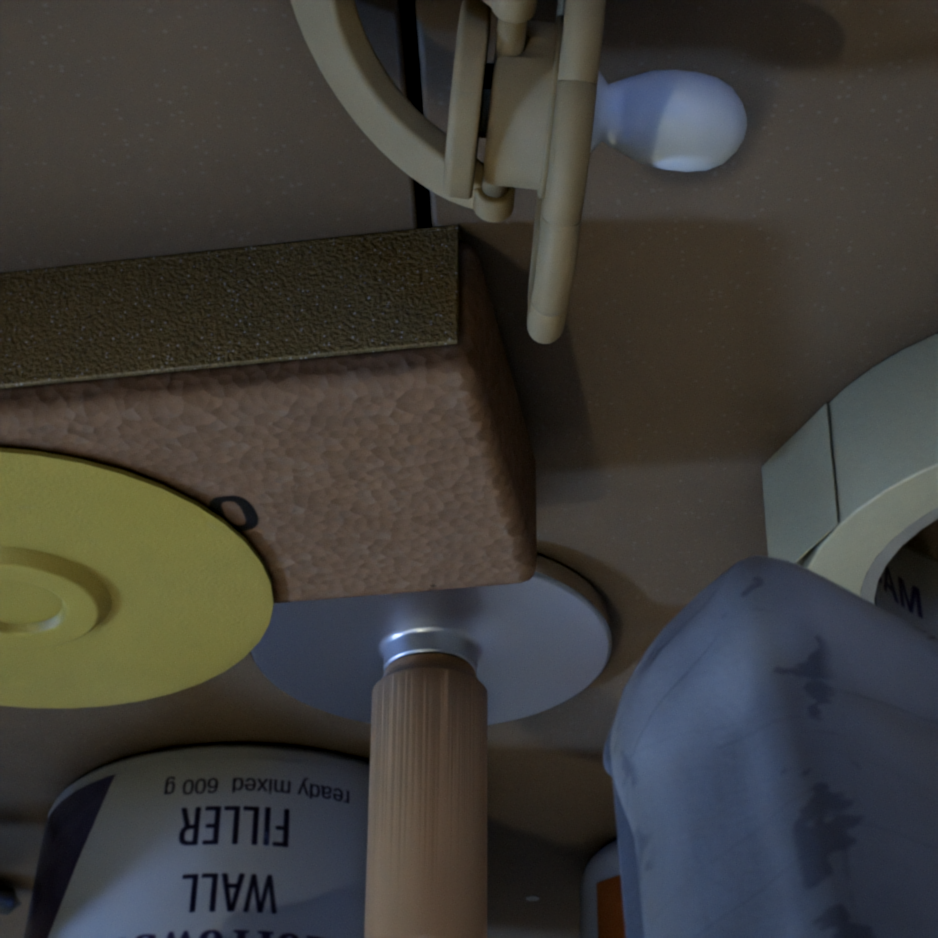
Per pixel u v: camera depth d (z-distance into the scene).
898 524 0.364
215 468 0.345
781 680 0.085
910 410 0.357
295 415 0.333
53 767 0.496
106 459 0.343
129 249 0.343
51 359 0.337
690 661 0.090
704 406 0.378
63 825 0.493
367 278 0.335
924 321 0.358
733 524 0.410
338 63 0.293
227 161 0.326
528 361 0.367
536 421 0.382
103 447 0.340
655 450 0.389
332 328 0.331
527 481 0.372
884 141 0.322
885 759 0.080
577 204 0.251
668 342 0.363
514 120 0.265
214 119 0.318
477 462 0.343
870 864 0.073
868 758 0.080
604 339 0.362
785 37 0.304
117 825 0.479
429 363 0.326
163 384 0.332
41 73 0.311
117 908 0.466
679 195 0.332
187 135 0.321
